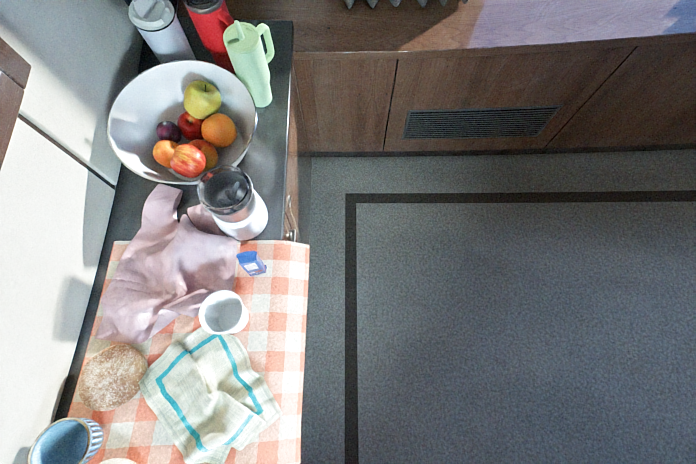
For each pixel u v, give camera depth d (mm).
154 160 959
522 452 1537
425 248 1798
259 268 848
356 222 1844
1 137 634
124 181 978
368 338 1668
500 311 1703
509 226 1830
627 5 1318
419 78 1415
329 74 1396
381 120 1635
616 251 1787
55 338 790
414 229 1829
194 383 804
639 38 1282
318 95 1496
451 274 1757
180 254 846
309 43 1301
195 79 976
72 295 827
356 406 1585
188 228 856
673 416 1582
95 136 895
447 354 1646
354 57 1309
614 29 1291
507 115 1613
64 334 811
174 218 938
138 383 800
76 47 853
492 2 1341
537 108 1579
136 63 1066
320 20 1331
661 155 1937
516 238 1810
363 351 1651
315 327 1685
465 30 1308
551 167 1926
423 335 1671
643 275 1752
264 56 924
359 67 1365
